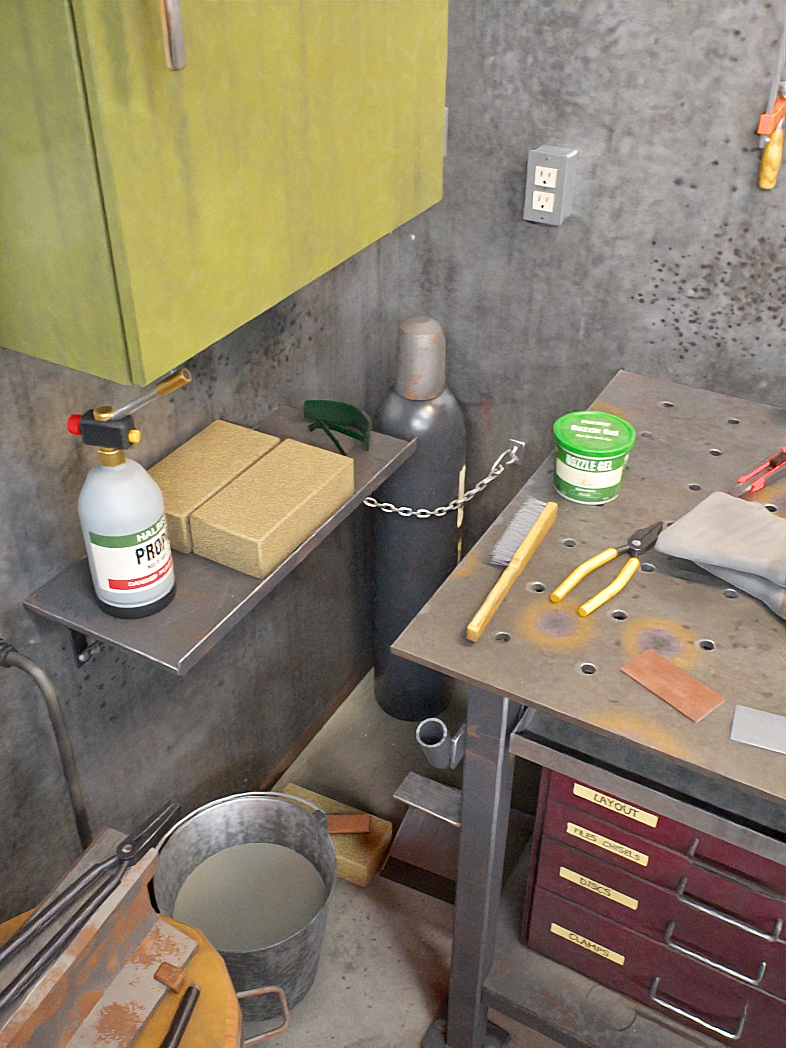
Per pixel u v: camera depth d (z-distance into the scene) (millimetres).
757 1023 1406
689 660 1135
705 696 1086
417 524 1951
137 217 887
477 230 1810
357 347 1887
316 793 2034
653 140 1583
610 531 1328
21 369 1193
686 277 1668
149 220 902
